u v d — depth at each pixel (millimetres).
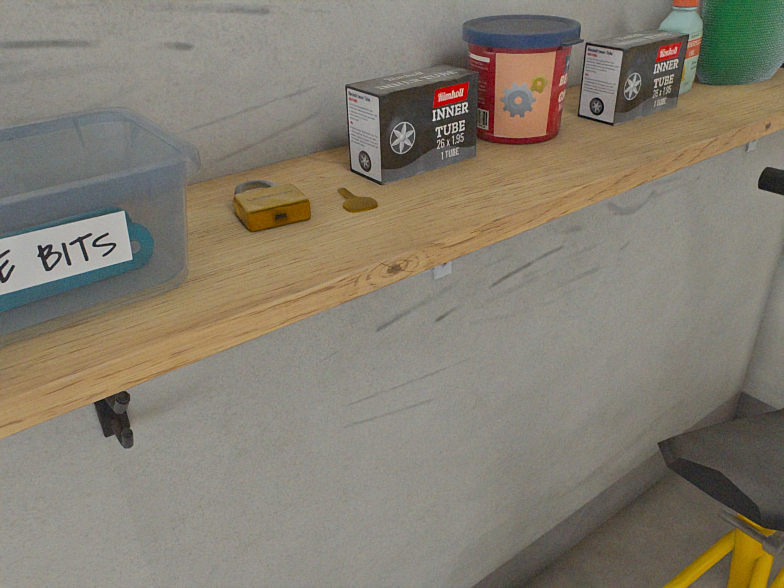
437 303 764
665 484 1393
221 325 359
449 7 613
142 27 465
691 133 602
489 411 916
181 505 655
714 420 1462
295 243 435
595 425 1126
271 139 558
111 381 333
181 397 605
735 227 1149
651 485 1389
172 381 593
